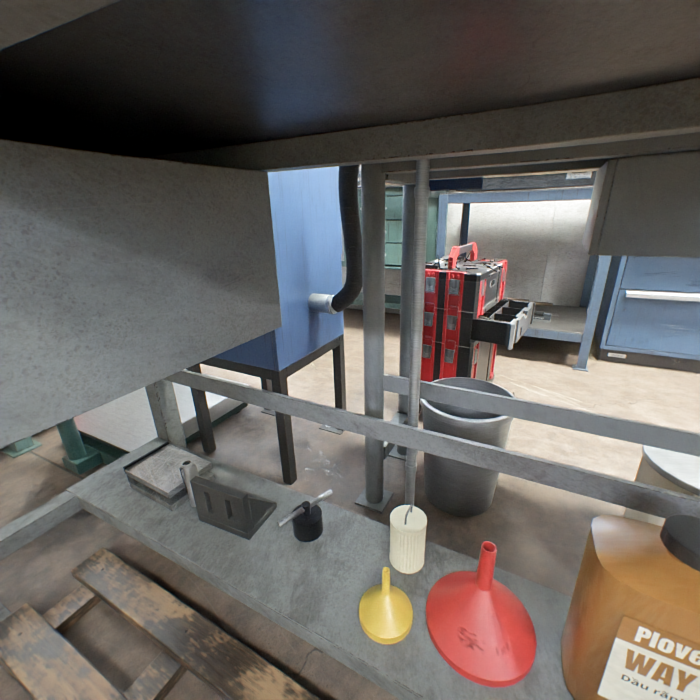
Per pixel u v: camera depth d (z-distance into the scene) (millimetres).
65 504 800
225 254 538
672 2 213
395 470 1112
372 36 235
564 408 690
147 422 1201
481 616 493
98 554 809
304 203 915
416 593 586
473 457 600
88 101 359
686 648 363
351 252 888
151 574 809
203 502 707
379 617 526
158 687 599
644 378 1648
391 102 380
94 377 403
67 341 375
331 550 664
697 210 530
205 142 568
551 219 2101
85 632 705
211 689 591
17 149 322
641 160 539
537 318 1875
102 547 826
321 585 603
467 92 354
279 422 993
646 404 1436
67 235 361
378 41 242
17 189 325
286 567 635
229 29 223
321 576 617
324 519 732
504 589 542
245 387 807
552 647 513
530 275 2248
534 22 226
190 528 718
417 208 549
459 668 483
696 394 1502
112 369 419
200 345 523
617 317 1735
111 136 514
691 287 1579
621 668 401
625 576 377
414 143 470
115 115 408
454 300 1152
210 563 645
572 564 807
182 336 494
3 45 148
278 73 293
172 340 482
